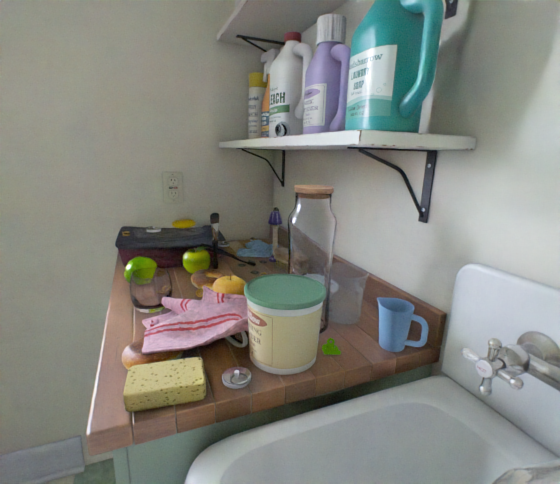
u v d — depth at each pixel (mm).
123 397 461
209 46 1198
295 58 861
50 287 1189
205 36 1185
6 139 1046
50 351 1239
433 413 549
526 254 498
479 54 544
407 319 604
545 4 453
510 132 507
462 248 597
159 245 1022
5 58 1000
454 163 601
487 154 543
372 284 808
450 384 595
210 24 1182
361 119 567
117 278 943
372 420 539
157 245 1020
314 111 735
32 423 1276
